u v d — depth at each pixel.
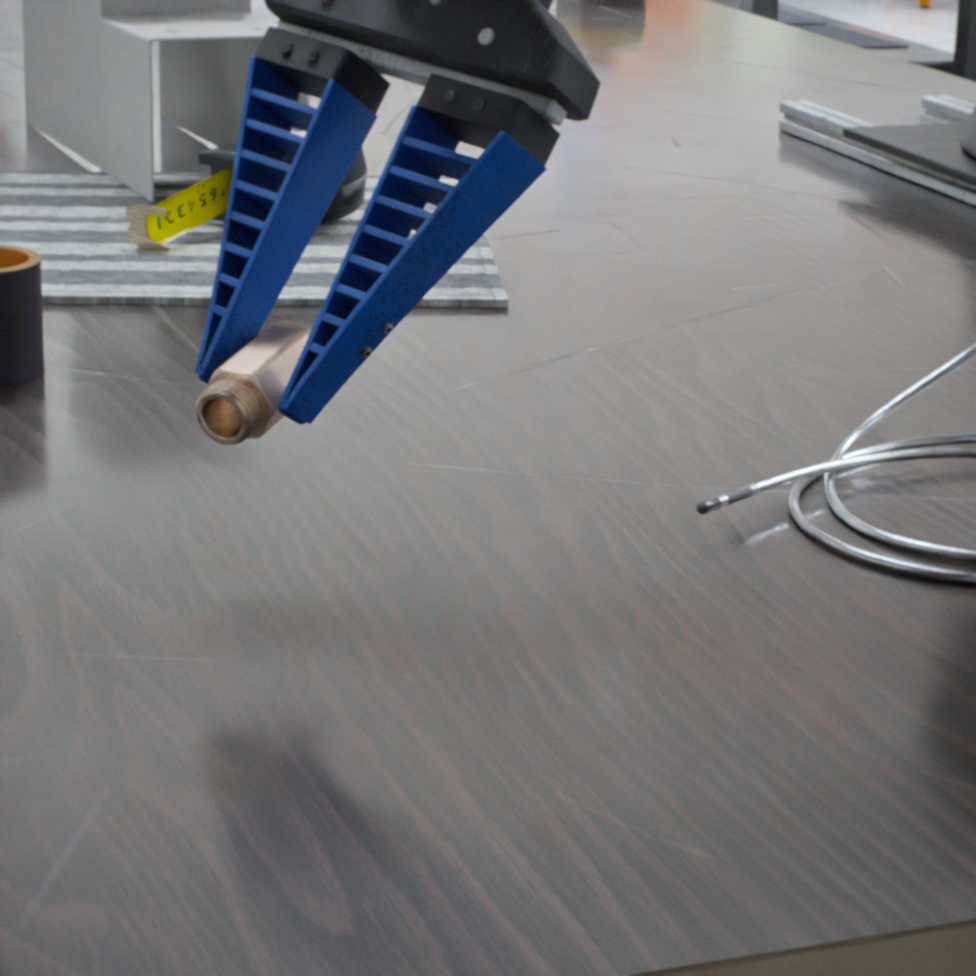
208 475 0.949
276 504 0.919
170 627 0.799
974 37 6.790
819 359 1.136
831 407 1.061
